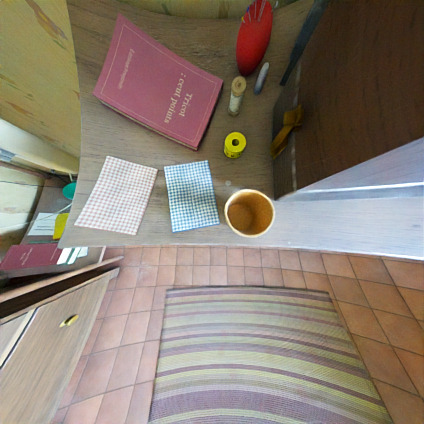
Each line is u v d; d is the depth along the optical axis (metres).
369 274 0.886
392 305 0.862
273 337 0.815
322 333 0.823
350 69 0.121
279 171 0.185
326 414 0.780
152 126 0.212
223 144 0.219
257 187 0.203
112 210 0.195
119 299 0.867
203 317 0.831
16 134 0.304
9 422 0.626
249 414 0.774
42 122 0.512
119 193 0.201
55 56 0.341
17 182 0.811
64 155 0.354
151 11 0.265
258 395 0.782
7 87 0.431
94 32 0.249
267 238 0.187
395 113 0.093
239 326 0.822
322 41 0.155
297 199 0.183
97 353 0.829
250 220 0.186
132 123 0.227
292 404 0.780
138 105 0.218
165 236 0.190
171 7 0.260
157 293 0.866
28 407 0.657
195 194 0.199
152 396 0.788
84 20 0.250
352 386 0.796
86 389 0.810
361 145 0.102
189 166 0.209
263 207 0.154
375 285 0.876
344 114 0.116
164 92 0.222
